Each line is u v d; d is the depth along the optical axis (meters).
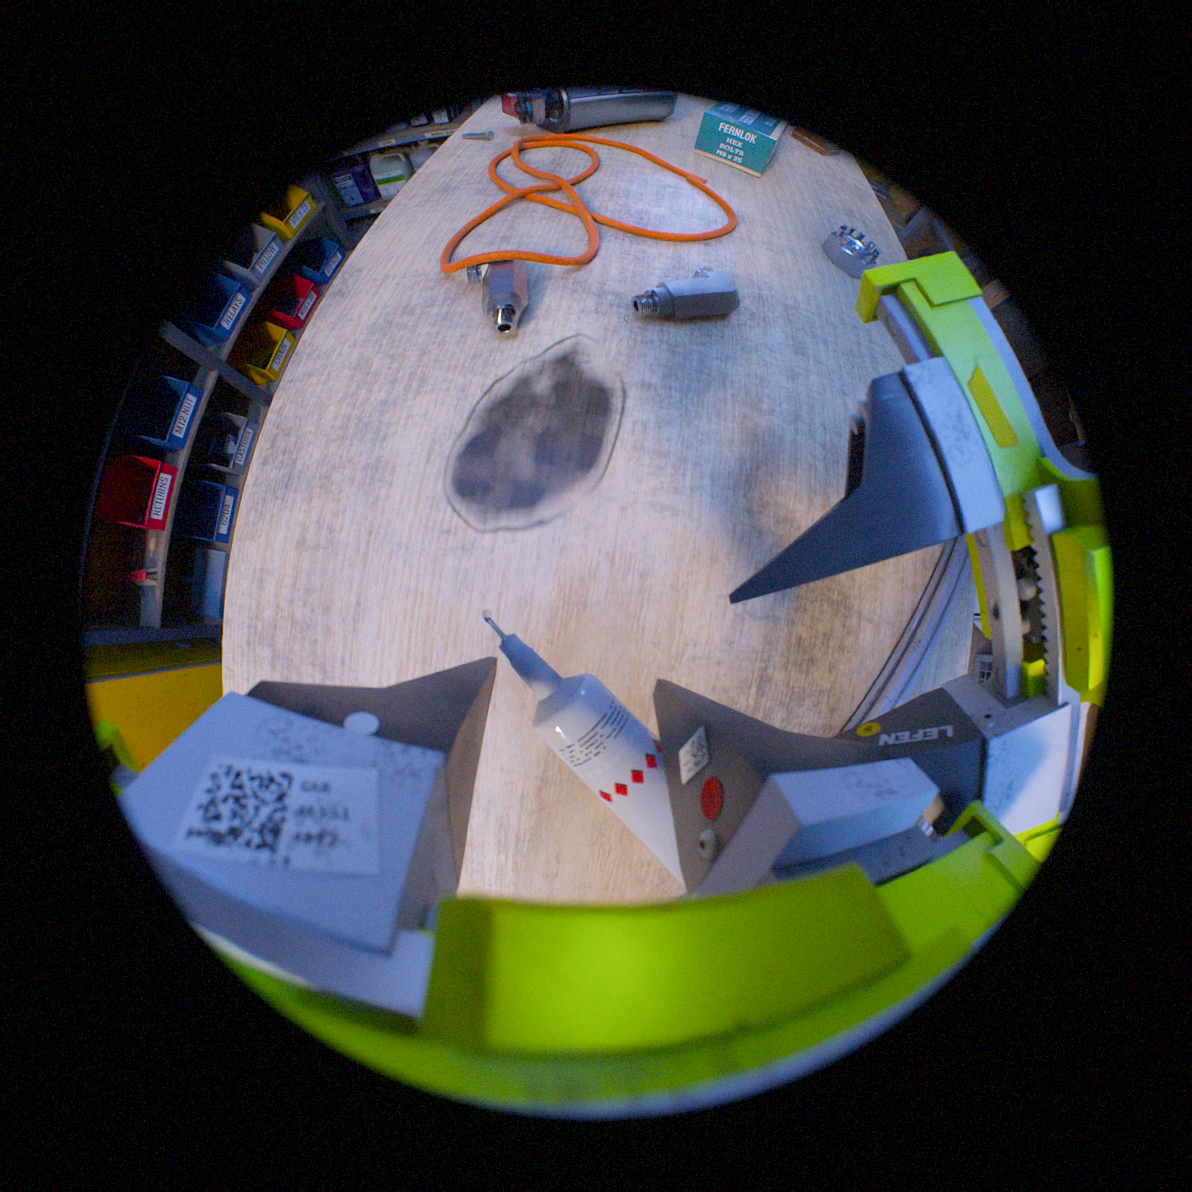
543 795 0.193
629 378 0.198
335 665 0.187
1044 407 0.788
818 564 0.078
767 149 0.171
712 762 0.070
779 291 0.206
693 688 0.198
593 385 0.196
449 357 0.193
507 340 0.195
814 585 0.202
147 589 0.630
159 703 0.570
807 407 0.204
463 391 0.193
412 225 0.191
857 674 0.204
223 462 0.951
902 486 0.061
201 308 0.596
